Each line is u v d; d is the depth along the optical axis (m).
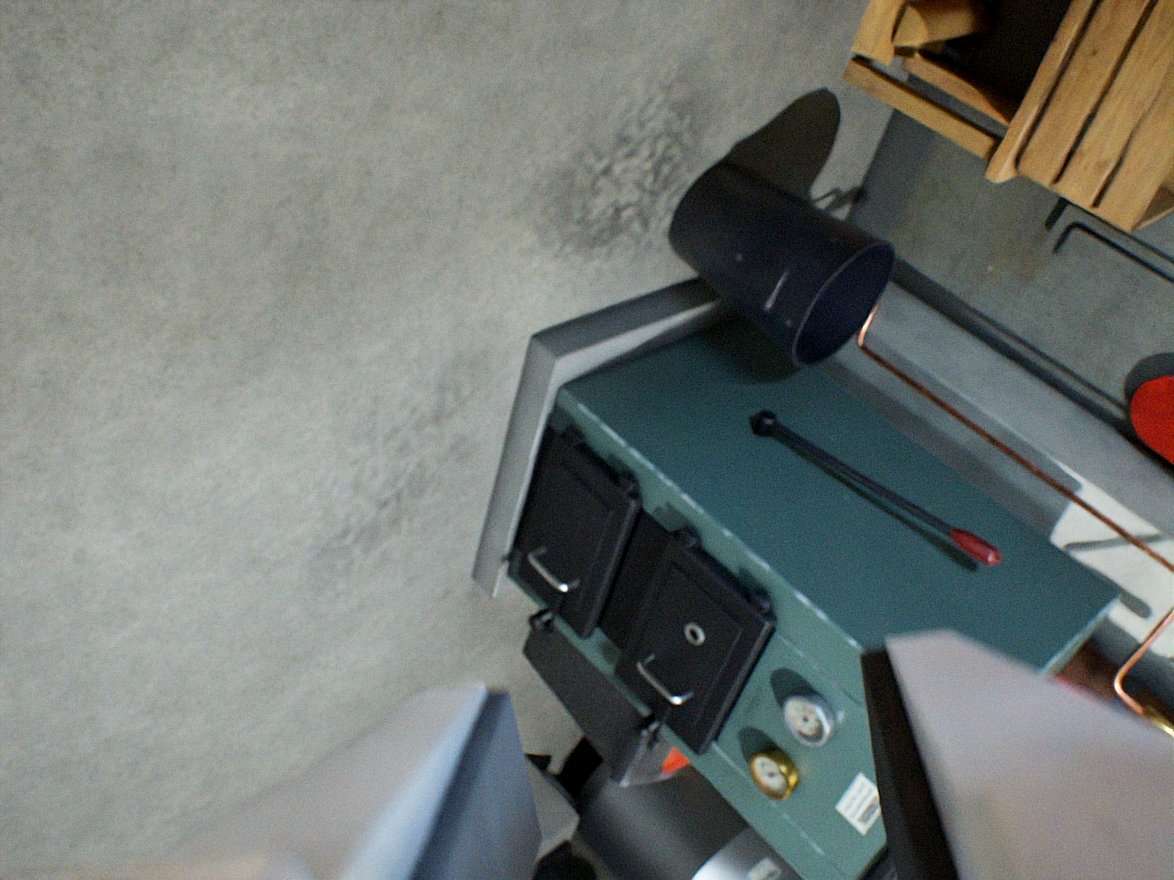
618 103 1.808
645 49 1.771
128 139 1.251
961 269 2.497
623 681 2.165
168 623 1.840
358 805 0.065
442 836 0.068
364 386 1.810
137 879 0.050
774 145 2.228
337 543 2.036
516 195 1.775
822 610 1.784
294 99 1.371
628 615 2.141
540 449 2.172
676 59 1.841
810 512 1.962
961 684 0.069
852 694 1.784
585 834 3.529
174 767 2.125
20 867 1.979
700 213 2.080
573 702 2.811
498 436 2.191
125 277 1.362
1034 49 2.227
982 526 2.047
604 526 2.040
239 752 2.258
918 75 2.359
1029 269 2.383
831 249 1.940
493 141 1.662
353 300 1.666
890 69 2.362
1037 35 2.214
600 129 1.818
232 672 2.061
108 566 1.658
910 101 2.155
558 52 1.639
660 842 3.362
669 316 2.209
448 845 0.067
